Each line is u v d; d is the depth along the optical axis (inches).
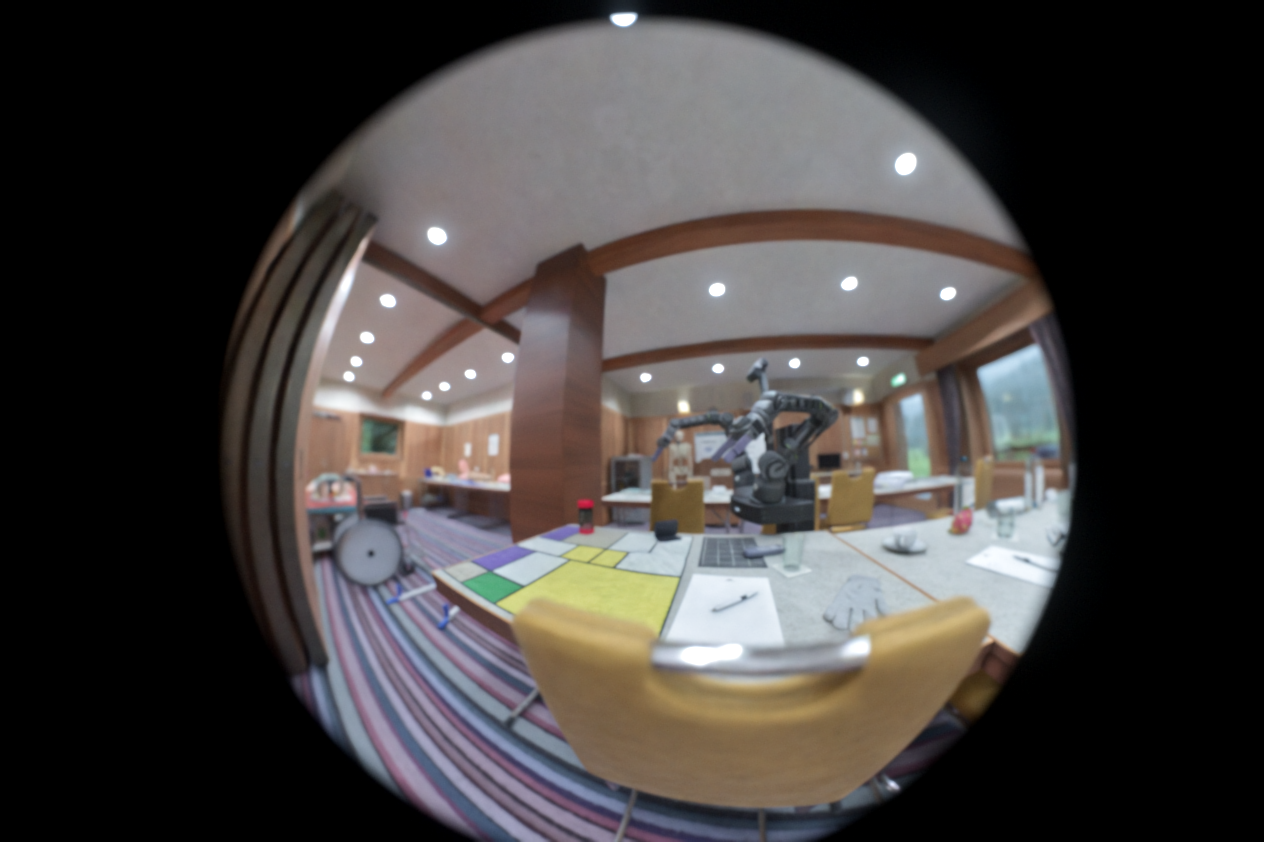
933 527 19.76
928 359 73.65
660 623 14.68
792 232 40.23
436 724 12.88
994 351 37.12
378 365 91.43
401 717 11.00
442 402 184.49
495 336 95.66
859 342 87.67
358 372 90.54
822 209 34.11
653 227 48.68
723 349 111.97
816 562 21.08
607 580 21.96
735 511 39.81
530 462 49.01
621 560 27.45
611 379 169.28
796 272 59.62
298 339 15.19
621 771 5.25
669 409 193.36
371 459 117.82
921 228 23.87
